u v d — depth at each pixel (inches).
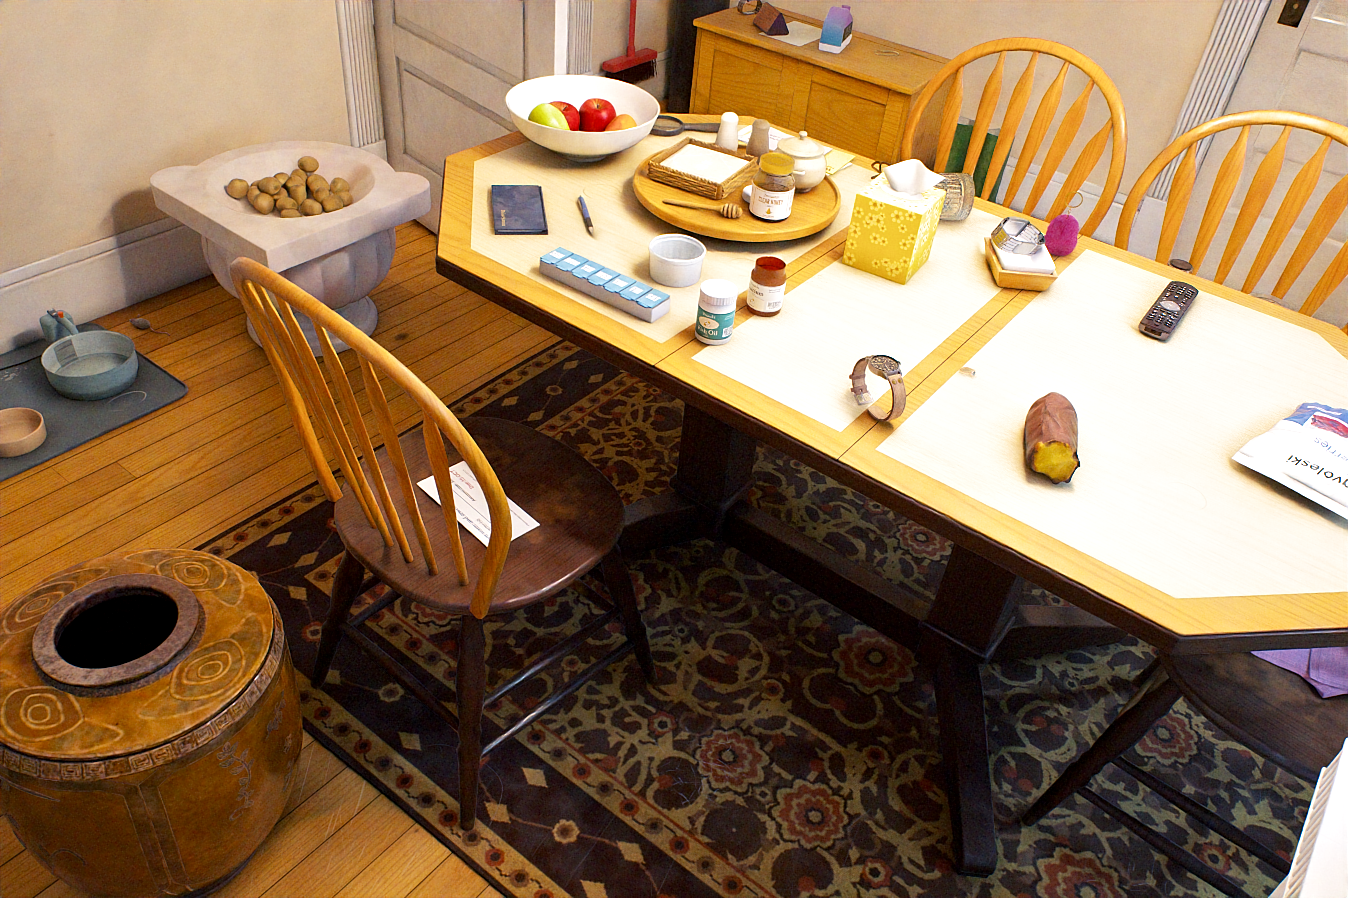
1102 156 135.69
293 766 59.60
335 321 45.24
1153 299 68.30
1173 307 65.87
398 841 65.55
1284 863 59.83
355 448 94.89
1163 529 50.10
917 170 65.30
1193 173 82.37
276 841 64.85
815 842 67.76
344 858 64.37
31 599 55.50
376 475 54.49
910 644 78.59
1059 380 59.65
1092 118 134.28
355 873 63.69
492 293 62.94
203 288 113.65
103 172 101.99
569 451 69.62
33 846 53.25
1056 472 51.55
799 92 141.06
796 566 82.36
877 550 89.97
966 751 69.50
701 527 85.35
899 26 144.28
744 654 79.61
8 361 100.26
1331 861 29.71
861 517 93.17
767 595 84.66
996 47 89.23
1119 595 46.32
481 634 61.11
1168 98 127.77
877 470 51.79
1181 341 64.33
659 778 70.48
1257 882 68.27
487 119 109.34
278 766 57.30
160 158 106.04
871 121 136.83
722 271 66.23
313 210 98.84
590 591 74.63
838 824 68.93
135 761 49.43
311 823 65.99
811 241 70.56
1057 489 51.81
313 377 51.49
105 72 97.97
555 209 70.98
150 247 108.69
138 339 105.20
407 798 67.69
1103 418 57.03
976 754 69.43
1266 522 51.20
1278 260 128.59
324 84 117.74
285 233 92.25
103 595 55.30
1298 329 66.83
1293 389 61.08
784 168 66.72
